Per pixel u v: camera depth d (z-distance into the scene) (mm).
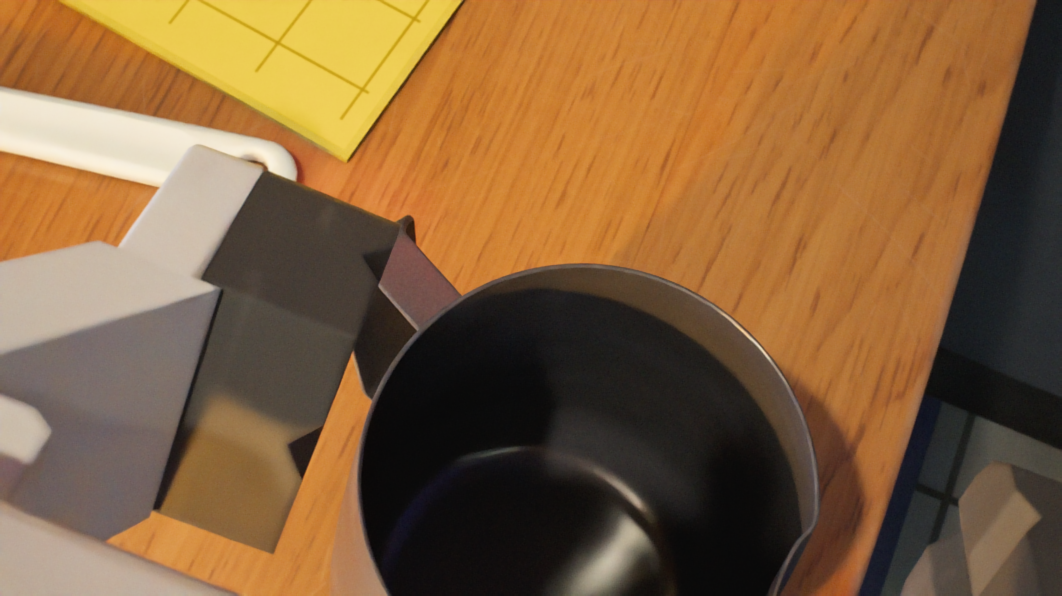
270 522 95
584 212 395
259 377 90
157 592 55
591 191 398
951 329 1230
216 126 395
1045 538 97
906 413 384
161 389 88
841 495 375
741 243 396
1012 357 1230
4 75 395
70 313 79
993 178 1014
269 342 88
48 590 52
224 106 397
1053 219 1027
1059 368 1214
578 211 395
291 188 98
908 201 405
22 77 395
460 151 398
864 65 419
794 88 414
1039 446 1346
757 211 400
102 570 55
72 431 83
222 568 355
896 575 1294
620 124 405
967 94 419
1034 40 869
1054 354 1197
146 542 356
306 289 90
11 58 397
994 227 1068
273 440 92
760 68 415
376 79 401
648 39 415
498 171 397
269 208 95
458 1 412
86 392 82
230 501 95
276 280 89
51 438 81
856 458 378
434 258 387
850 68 418
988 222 1065
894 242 400
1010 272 1113
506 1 416
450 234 390
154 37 400
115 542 355
